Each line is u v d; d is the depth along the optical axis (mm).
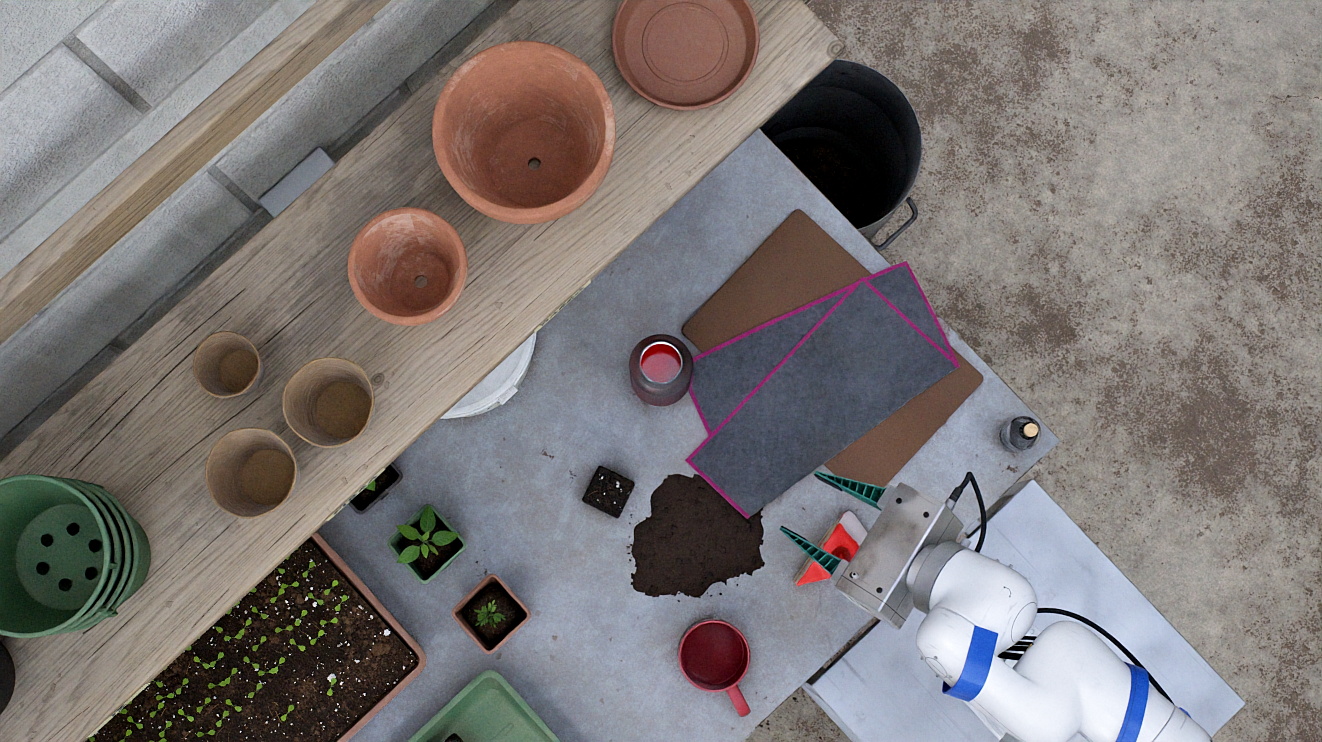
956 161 3075
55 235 1293
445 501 2129
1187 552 2998
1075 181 3071
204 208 1715
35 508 1510
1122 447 3018
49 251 1292
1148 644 2215
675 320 2154
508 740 2093
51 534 1523
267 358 1625
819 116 2888
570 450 2136
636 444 2137
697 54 1655
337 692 2059
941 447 2137
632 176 1645
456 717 2090
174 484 1612
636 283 2160
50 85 1280
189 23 1367
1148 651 2214
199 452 1615
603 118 1513
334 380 1612
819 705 2769
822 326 2145
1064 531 2231
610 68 1656
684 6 1659
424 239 1597
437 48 1848
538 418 2141
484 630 2059
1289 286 3050
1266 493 3009
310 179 1805
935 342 2144
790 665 2107
